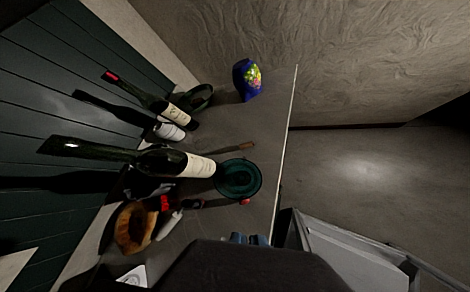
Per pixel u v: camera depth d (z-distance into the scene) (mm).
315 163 980
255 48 496
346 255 558
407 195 695
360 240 616
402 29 365
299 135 1143
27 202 291
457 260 549
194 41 512
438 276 436
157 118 537
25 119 277
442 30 353
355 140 923
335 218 789
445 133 731
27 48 269
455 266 545
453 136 711
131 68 438
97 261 415
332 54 467
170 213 362
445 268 553
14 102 264
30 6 257
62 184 334
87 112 358
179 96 624
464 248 553
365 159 848
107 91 390
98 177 396
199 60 601
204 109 534
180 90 625
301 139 1118
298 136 1143
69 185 345
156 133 440
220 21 427
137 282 286
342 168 885
